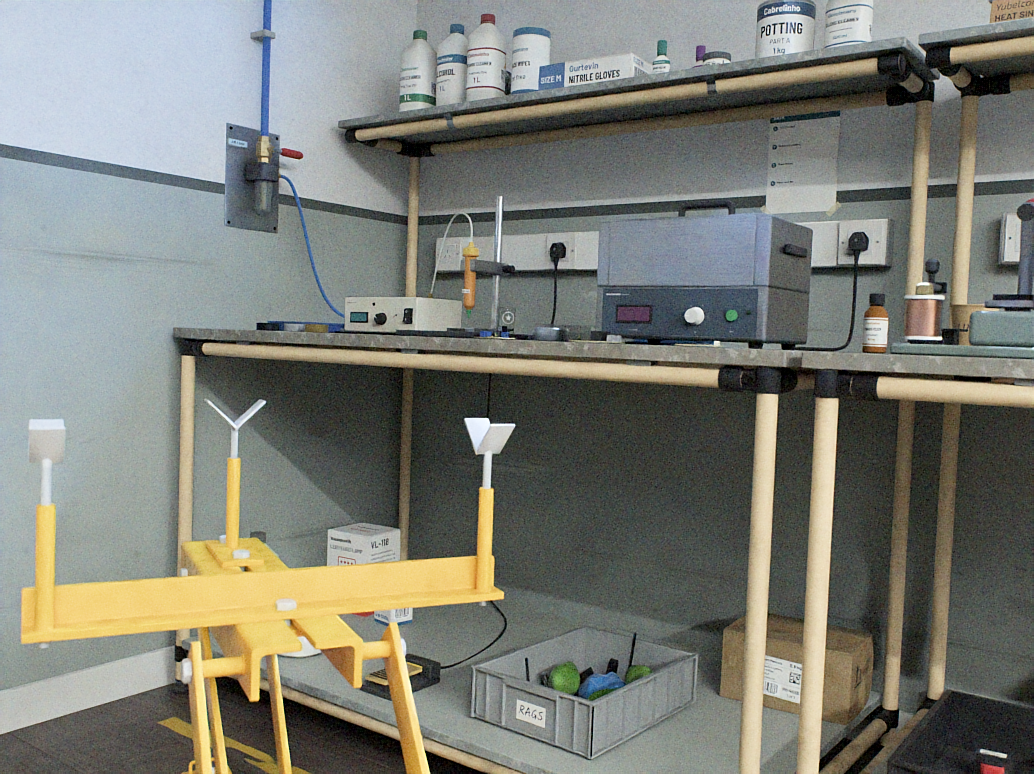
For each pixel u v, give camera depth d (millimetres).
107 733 1871
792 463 2047
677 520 2210
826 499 1248
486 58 2222
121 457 2028
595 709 1540
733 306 1510
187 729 1902
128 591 991
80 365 1945
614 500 2308
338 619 1039
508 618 2319
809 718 1264
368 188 2546
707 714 1761
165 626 980
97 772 1707
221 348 1978
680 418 2201
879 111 1929
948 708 1519
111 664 2025
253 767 1749
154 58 2035
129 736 1861
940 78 1860
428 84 2374
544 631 2226
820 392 1244
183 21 2084
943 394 1159
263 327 2020
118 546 2034
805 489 2031
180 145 2096
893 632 1859
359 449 2576
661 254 1578
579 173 2350
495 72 2229
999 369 1117
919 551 1898
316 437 2453
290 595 1065
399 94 2617
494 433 1115
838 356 1226
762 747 1624
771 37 1821
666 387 2220
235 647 1009
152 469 2088
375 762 1788
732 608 2134
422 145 2558
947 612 1810
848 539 1980
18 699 1872
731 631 1840
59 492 1925
